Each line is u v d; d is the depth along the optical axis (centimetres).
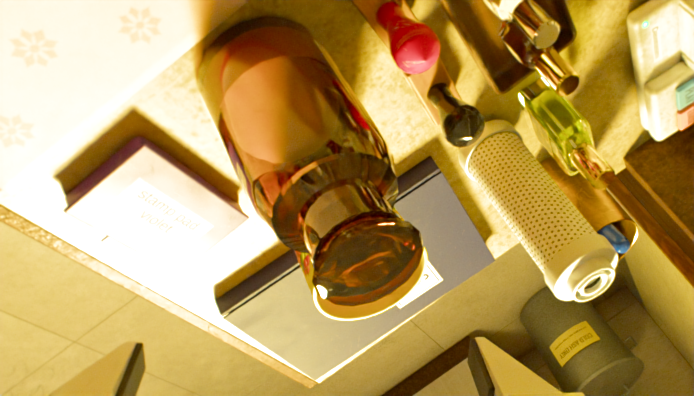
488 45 55.4
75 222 50.4
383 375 262.9
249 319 63.1
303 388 245.2
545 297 267.7
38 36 39.4
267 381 232.8
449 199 63.8
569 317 260.9
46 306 170.7
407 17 45.9
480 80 58.0
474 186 67.1
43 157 44.6
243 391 230.8
